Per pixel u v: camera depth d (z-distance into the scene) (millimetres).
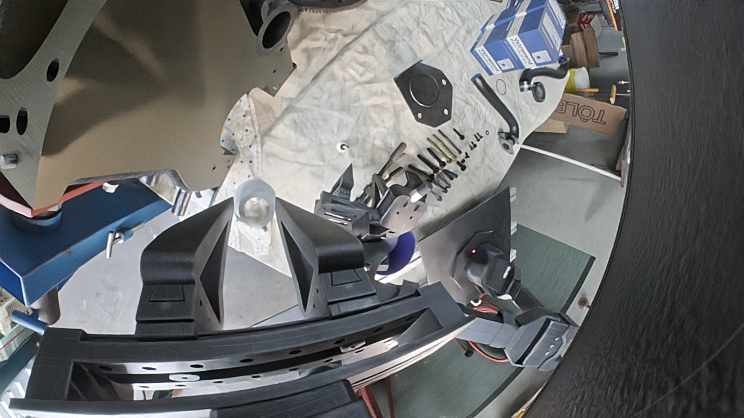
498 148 610
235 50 116
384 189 357
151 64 56
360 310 68
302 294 98
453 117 514
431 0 383
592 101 948
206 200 259
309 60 351
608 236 876
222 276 86
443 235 552
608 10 624
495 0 425
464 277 634
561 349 224
